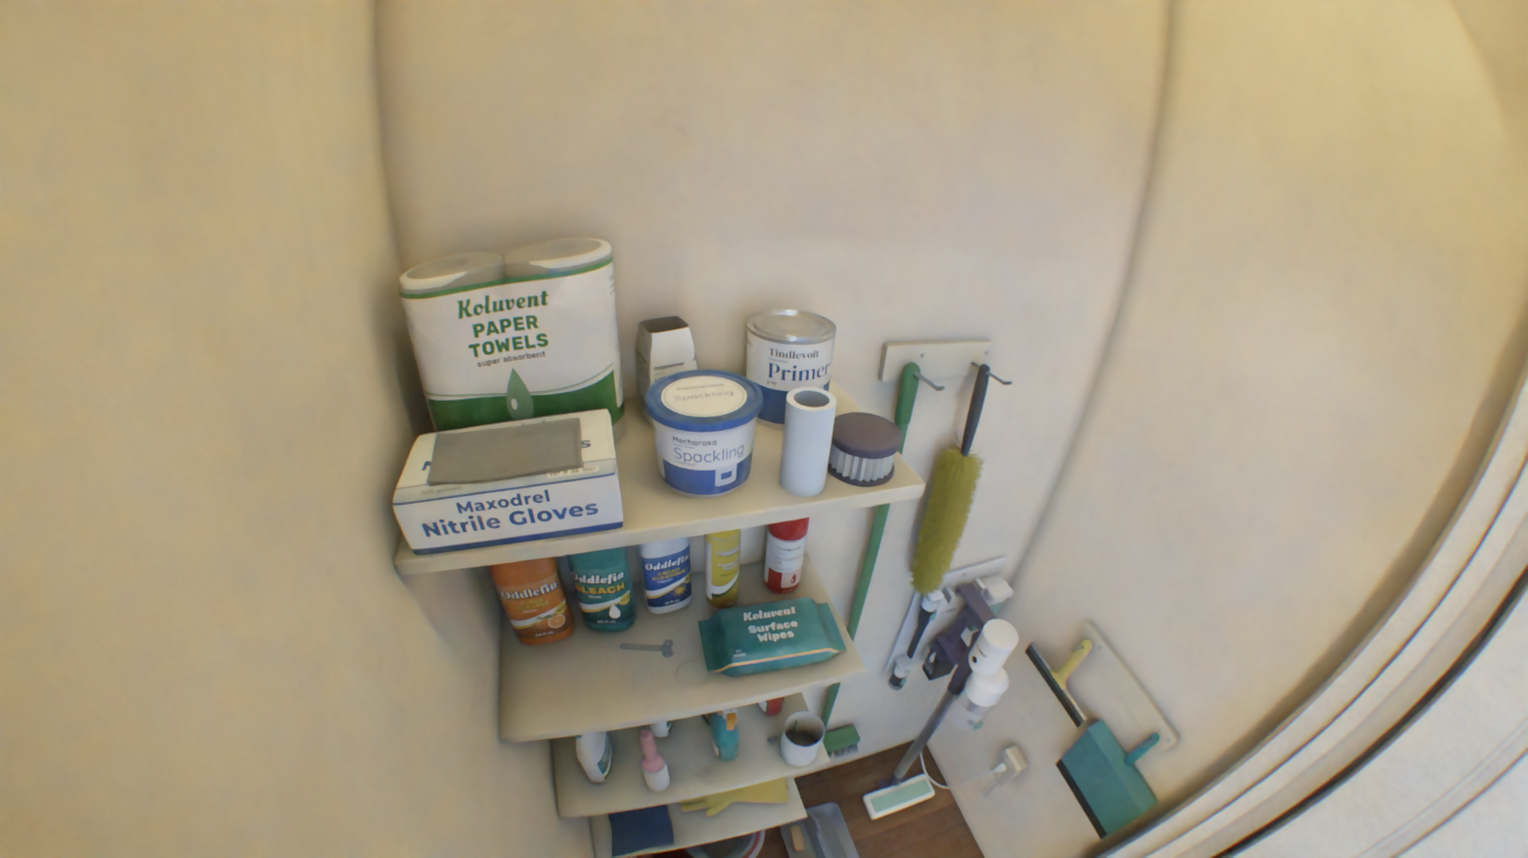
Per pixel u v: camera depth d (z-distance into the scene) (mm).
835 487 558
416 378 568
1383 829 212
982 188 654
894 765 1729
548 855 710
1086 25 514
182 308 170
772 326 619
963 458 865
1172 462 783
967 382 856
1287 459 544
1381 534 377
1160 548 824
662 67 479
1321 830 310
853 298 712
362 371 416
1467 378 217
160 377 156
